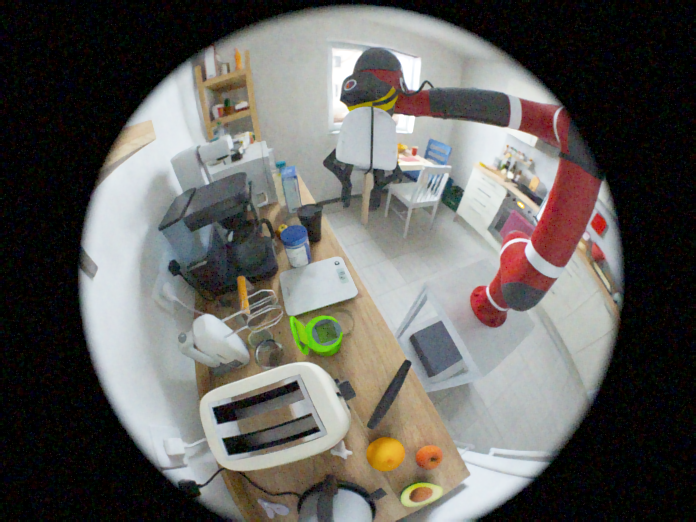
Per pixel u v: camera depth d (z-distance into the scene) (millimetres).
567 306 1044
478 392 1088
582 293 857
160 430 141
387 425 356
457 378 655
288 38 692
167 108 284
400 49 1020
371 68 188
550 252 224
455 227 2290
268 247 636
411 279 1743
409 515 204
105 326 121
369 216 2331
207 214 348
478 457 327
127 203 207
